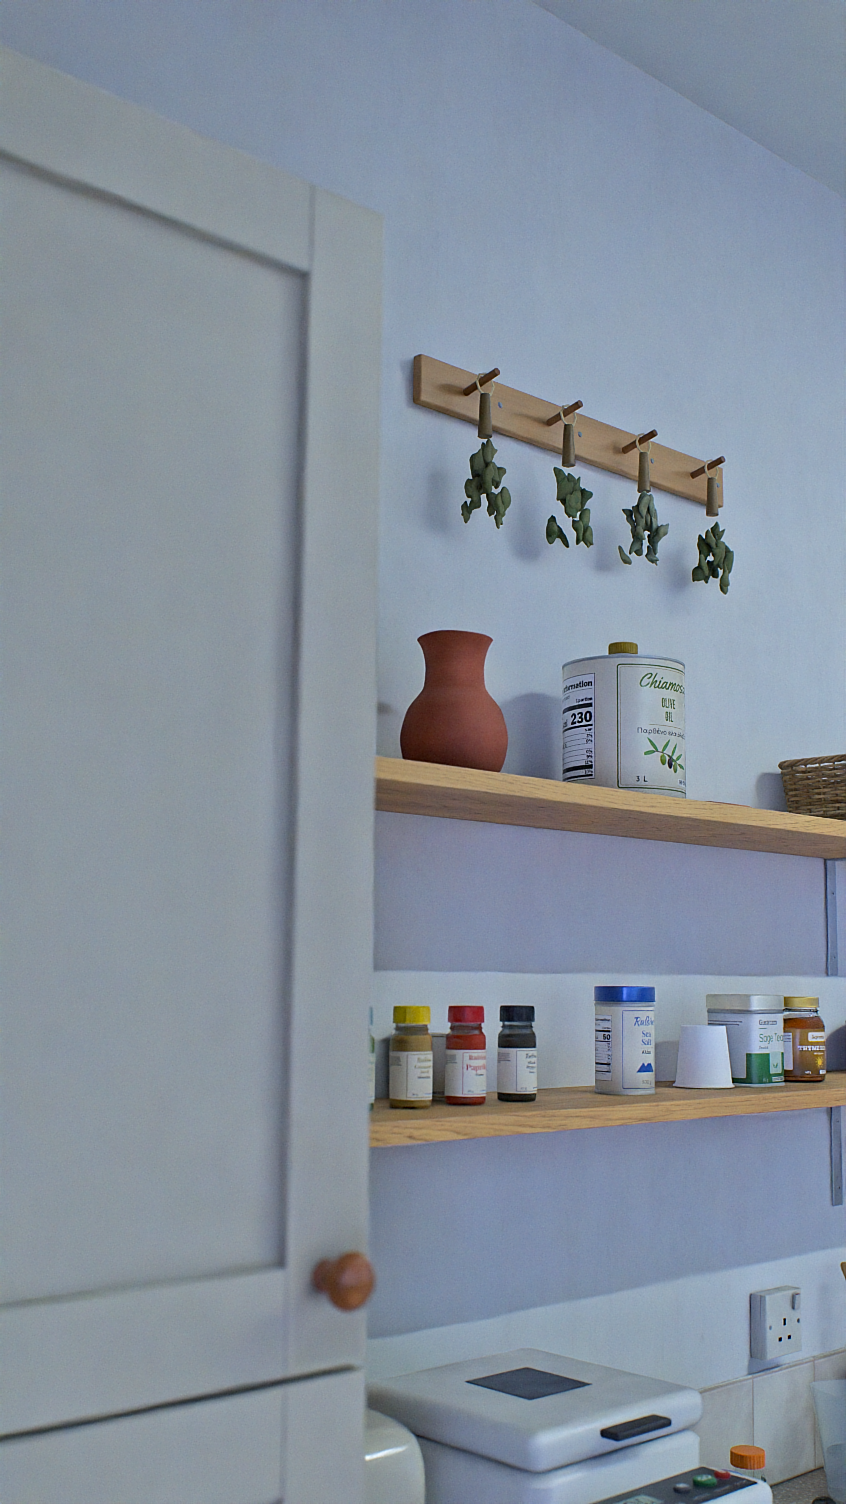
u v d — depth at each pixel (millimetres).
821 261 2535
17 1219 798
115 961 852
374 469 1009
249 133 1725
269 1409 883
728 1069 1927
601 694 1834
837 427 2517
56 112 868
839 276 2569
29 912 819
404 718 1689
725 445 2295
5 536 831
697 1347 2054
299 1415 896
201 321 934
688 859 2139
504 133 2023
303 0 1801
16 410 842
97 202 891
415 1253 1735
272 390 967
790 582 2378
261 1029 915
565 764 1872
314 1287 912
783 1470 2143
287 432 972
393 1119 1461
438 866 1816
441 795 1598
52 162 864
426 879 1801
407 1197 1735
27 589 837
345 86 1834
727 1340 2099
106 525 875
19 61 855
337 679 970
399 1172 1730
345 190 1818
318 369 984
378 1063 1725
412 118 1907
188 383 923
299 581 962
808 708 2379
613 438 2087
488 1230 1815
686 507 2214
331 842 954
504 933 1880
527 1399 1473
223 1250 882
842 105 2327
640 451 2069
